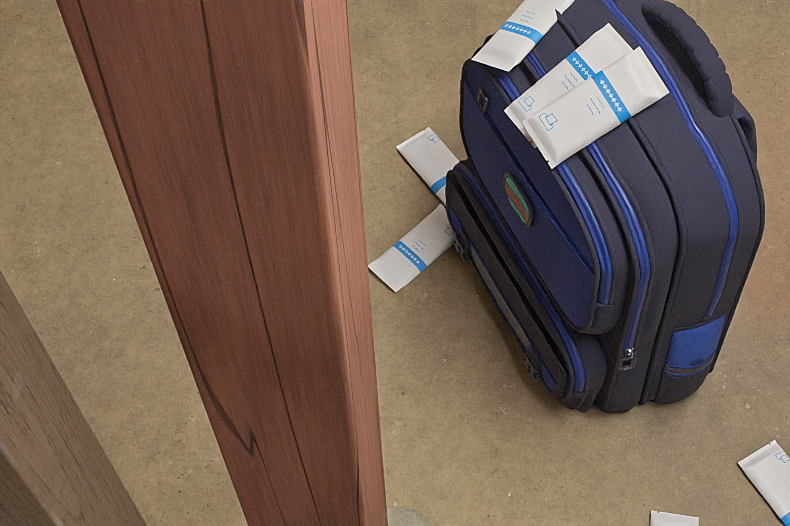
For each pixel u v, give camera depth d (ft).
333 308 2.180
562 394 4.810
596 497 4.854
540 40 4.218
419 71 5.777
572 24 4.185
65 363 5.155
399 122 5.653
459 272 5.306
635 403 4.937
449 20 5.905
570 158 4.085
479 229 4.915
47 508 2.311
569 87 4.070
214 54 1.618
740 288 4.464
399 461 4.936
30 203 5.502
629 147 4.015
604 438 4.961
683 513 4.819
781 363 5.089
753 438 4.949
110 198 5.505
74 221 5.457
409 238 5.333
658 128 4.005
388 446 4.965
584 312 4.342
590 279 4.158
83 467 2.494
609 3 4.209
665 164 3.973
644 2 4.223
